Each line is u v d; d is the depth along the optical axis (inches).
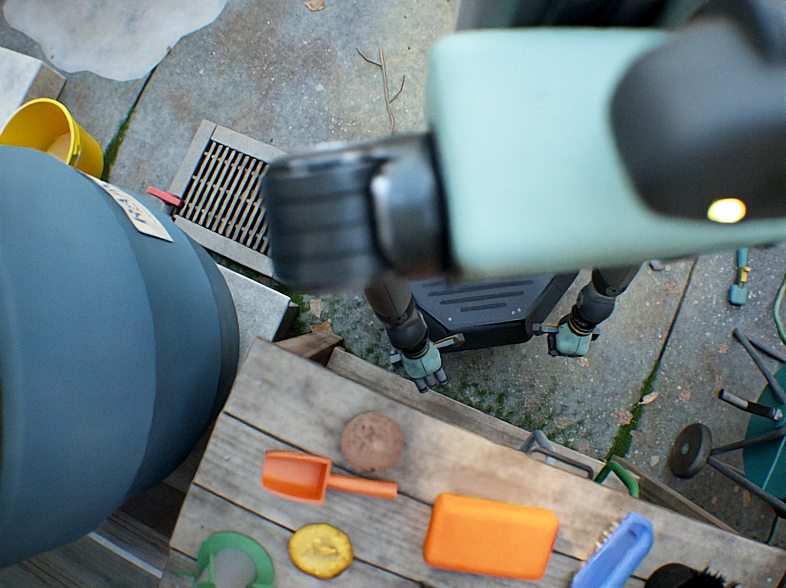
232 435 30.48
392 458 28.94
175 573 30.30
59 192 23.20
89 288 22.16
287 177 16.23
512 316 53.70
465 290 53.66
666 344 63.84
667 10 15.49
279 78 64.20
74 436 20.32
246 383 30.54
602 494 30.52
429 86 16.98
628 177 9.58
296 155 16.77
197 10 64.23
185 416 32.92
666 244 15.36
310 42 64.30
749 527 63.45
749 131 7.59
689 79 8.21
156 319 27.47
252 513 30.49
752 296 64.01
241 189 62.13
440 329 53.87
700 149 8.01
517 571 28.46
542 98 15.15
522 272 17.06
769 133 7.53
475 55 15.16
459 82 15.18
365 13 64.40
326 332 60.60
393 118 63.91
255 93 64.15
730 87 7.74
